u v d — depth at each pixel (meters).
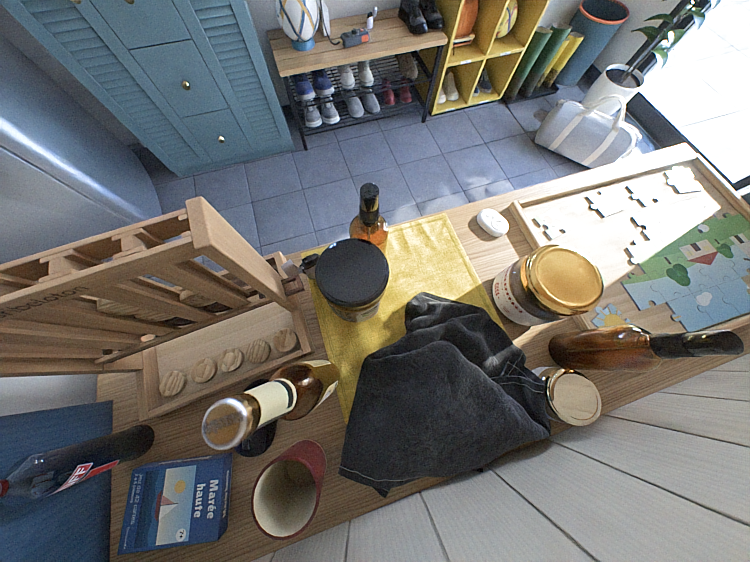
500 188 1.498
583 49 1.615
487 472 0.283
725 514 0.157
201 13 0.915
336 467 0.301
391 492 0.293
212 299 0.237
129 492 0.270
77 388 0.333
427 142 1.621
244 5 0.926
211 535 0.258
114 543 0.275
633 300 0.370
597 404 0.279
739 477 0.177
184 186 1.486
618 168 0.464
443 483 0.291
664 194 0.440
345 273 0.255
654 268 0.387
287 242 1.361
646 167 0.445
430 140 1.627
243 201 1.452
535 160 1.575
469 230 0.416
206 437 0.113
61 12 0.816
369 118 1.692
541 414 0.288
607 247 0.402
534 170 1.548
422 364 0.286
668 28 1.296
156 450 0.306
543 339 0.355
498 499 0.236
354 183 1.503
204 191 1.474
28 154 0.818
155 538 0.257
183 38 0.955
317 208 1.439
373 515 0.277
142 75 1.014
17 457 0.227
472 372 0.287
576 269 0.288
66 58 0.907
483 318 0.335
